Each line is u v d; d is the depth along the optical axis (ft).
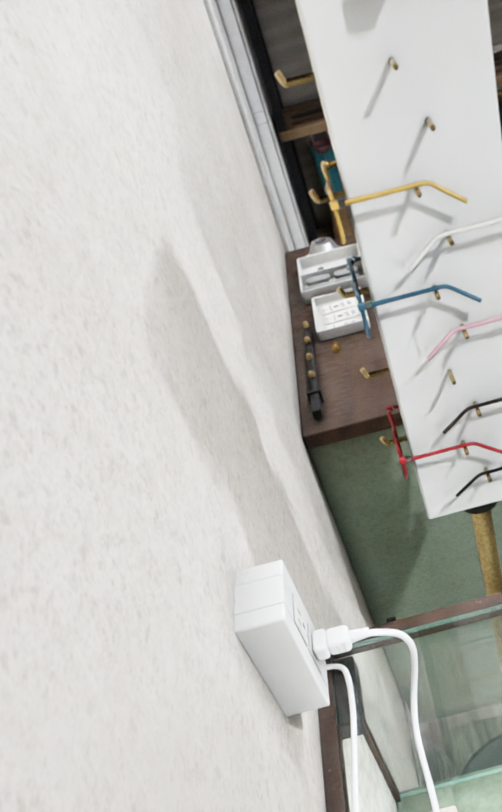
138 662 1.278
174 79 3.101
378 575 5.066
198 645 1.599
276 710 2.096
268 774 1.860
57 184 1.483
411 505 4.684
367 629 2.147
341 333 4.839
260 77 8.935
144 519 1.478
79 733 1.029
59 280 1.368
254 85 7.847
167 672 1.392
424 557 5.028
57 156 1.523
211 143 3.659
